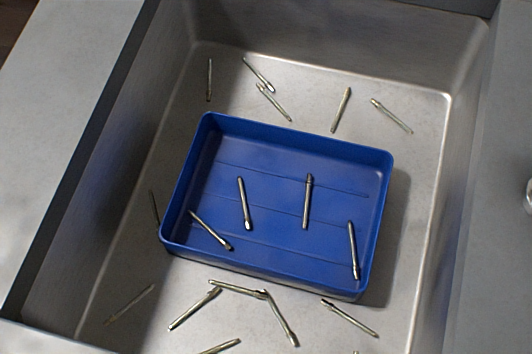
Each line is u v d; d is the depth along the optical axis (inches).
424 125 29.23
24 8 70.77
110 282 26.38
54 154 21.30
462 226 20.63
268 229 27.06
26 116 22.05
